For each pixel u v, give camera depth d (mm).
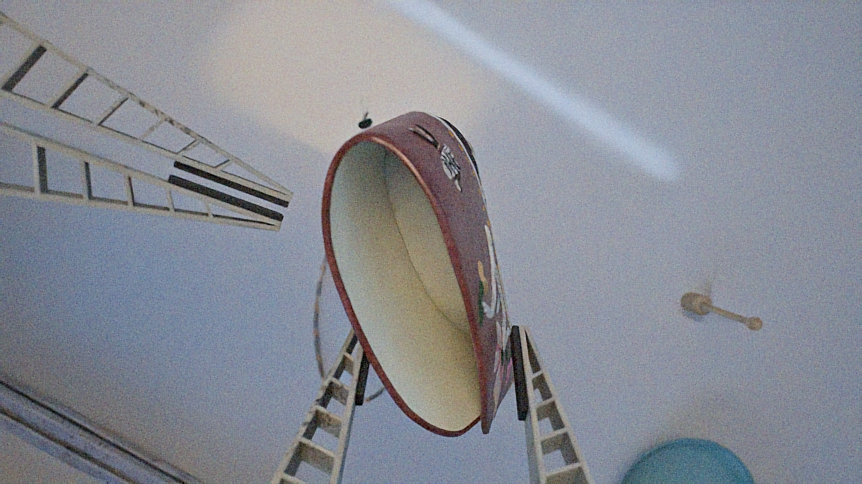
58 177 529
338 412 555
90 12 519
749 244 559
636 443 569
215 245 539
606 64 541
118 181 531
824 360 571
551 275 554
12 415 518
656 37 541
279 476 124
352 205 156
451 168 148
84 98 525
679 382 566
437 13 532
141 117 528
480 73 537
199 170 149
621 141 547
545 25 536
